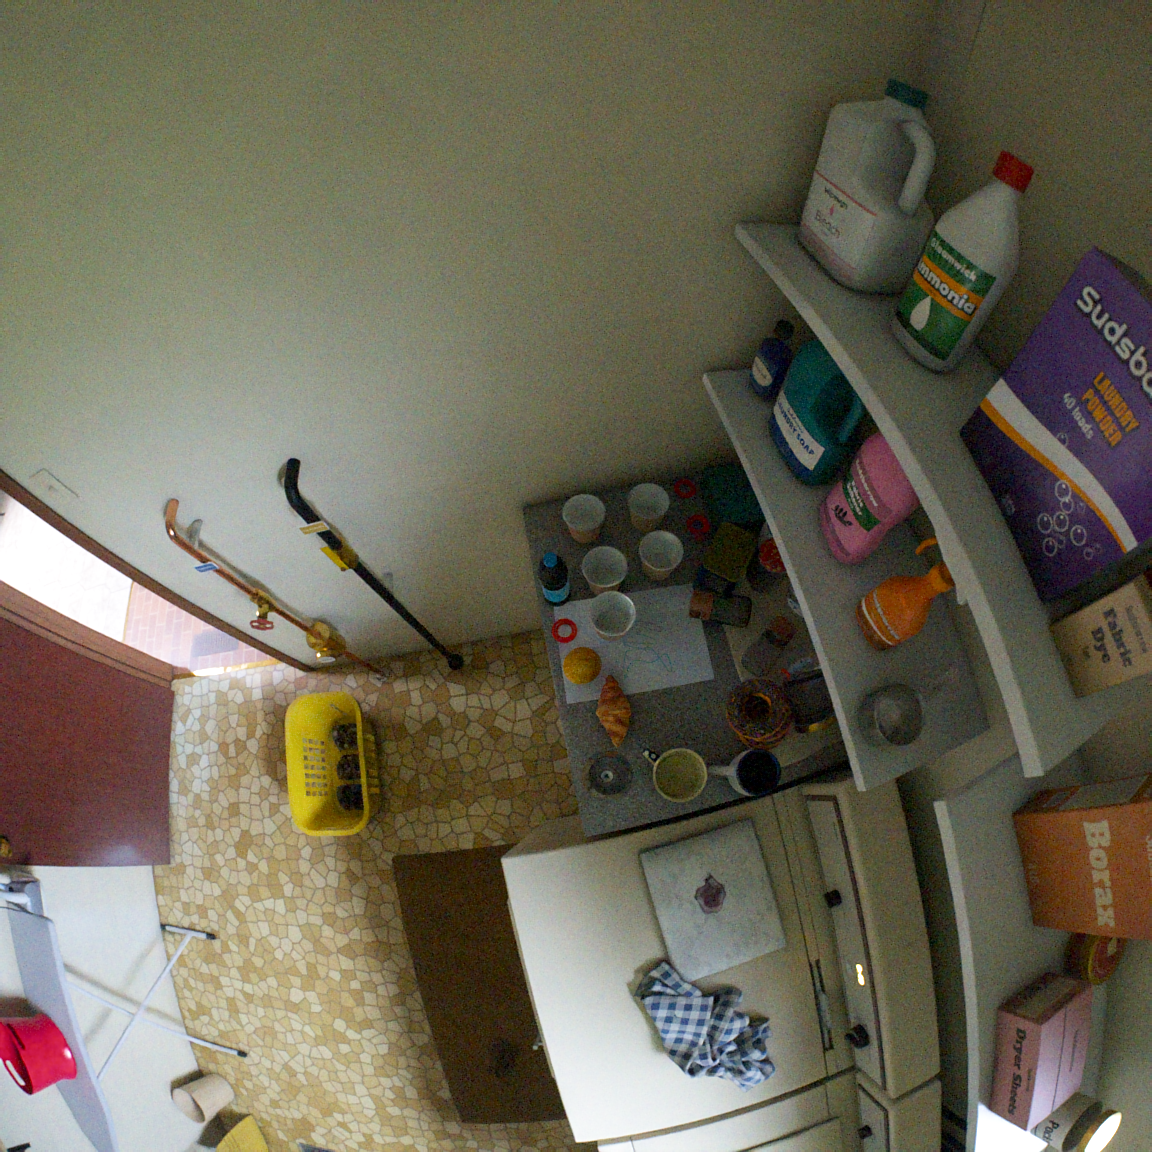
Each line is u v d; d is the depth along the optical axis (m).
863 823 0.634
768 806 0.811
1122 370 0.180
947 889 0.595
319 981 1.279
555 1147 0.966
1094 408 0.214
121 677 1.444
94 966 0.803
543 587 0.935
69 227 0.272
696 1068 0.546
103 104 0.178
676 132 0.429
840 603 0.622
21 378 0.390
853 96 0.368
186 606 1.134
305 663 1.785
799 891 0.733
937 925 0.605
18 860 0.656
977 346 0.444
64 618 1.199
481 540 1.220
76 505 0.670
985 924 0.294
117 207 0.294
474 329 0.659
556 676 0.939
